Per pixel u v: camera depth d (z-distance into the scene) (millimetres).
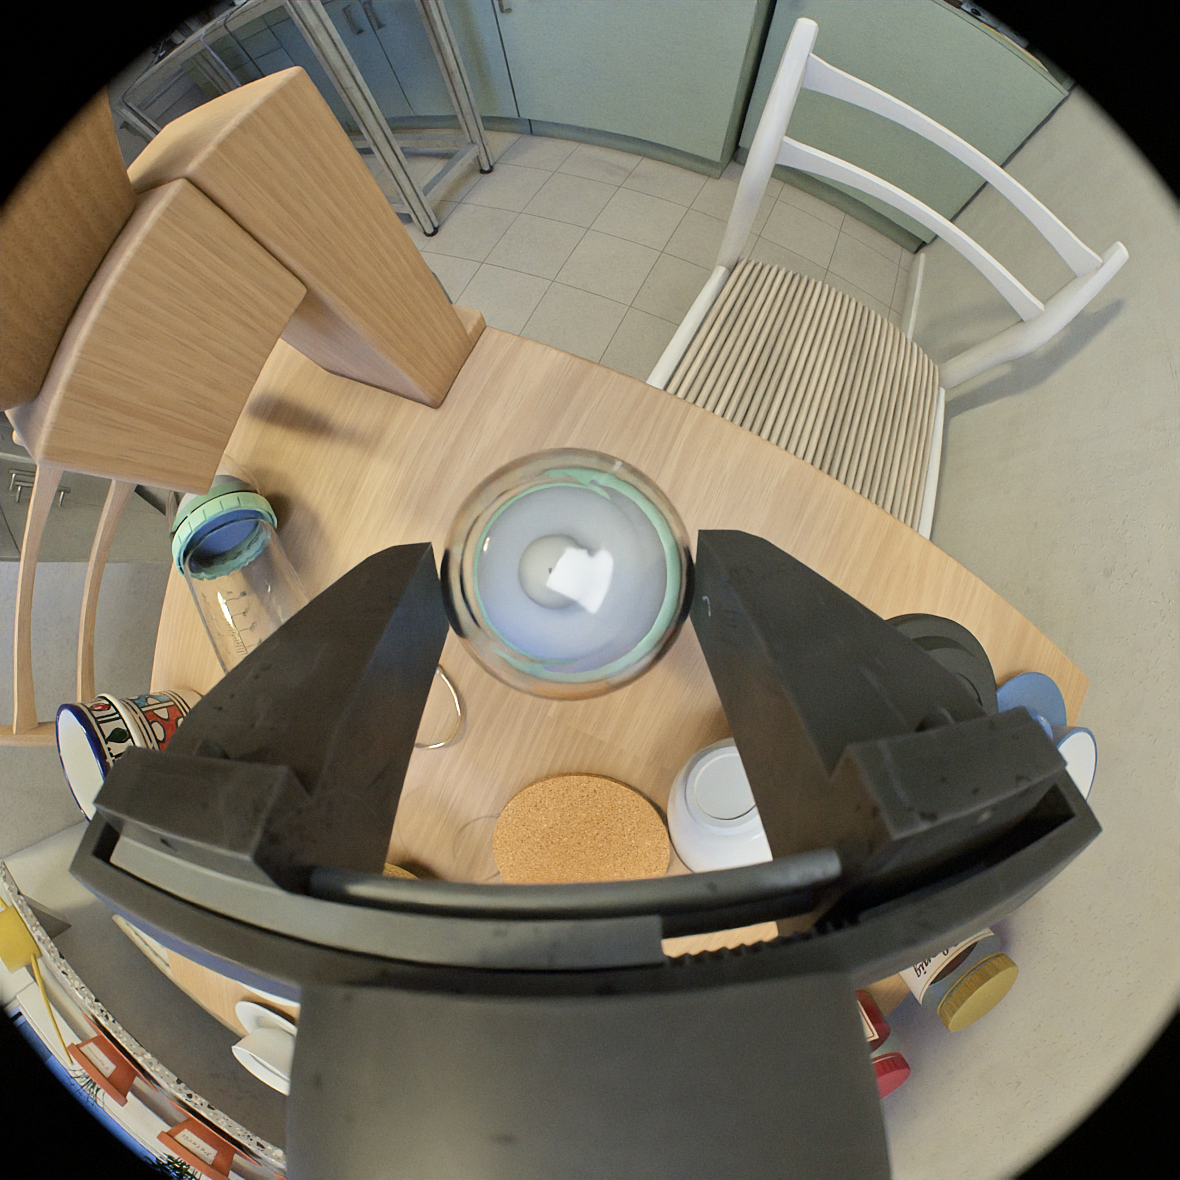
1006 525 425
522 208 943
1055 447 345
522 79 648
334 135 70
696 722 241
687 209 925
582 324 955
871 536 233
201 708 59
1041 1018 110
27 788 314
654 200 927
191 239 57
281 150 60
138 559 581
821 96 502
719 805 168
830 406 530
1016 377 435
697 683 240
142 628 621
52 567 364
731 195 916
